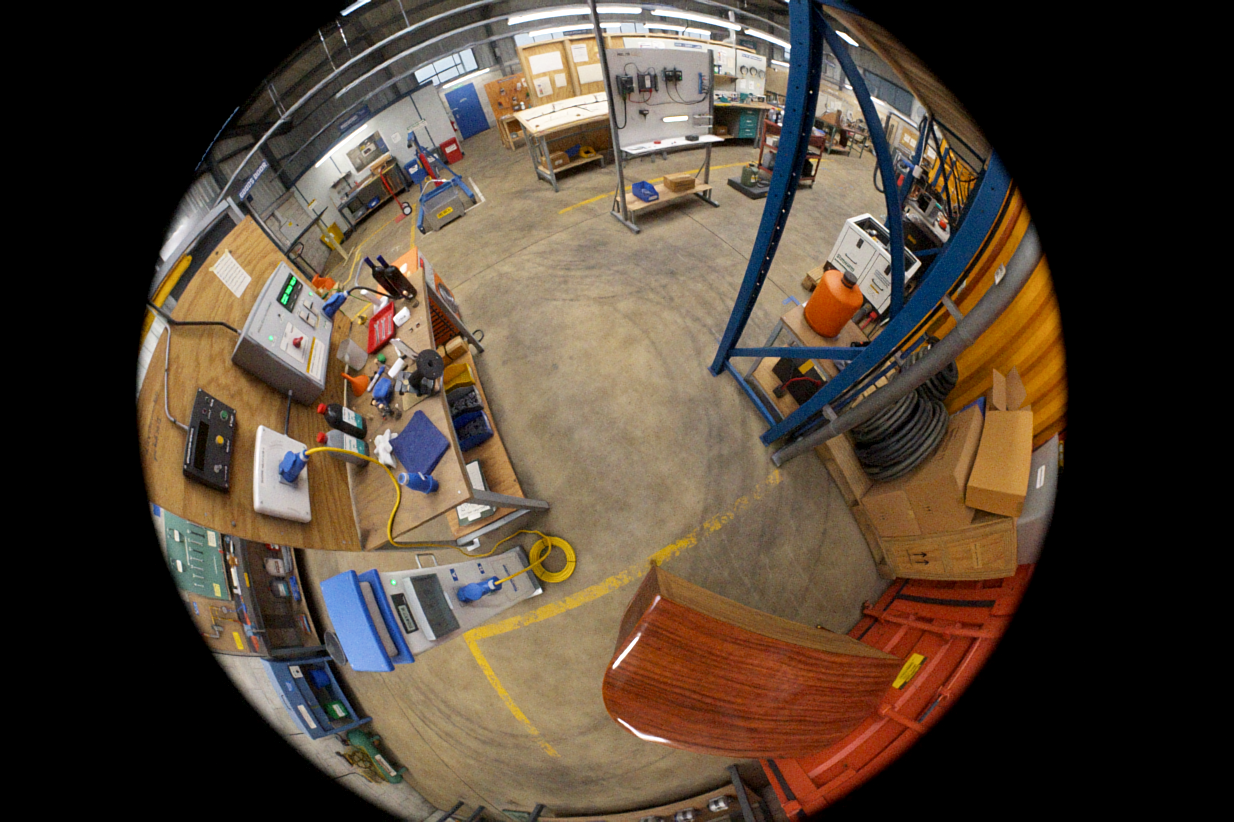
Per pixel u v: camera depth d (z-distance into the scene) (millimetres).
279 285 535
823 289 870
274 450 458
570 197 2808
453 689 1047
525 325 2065
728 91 2536
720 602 855
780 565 1200
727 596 1190
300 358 627
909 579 778
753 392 1476
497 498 965
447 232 2985
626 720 467
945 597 382
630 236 2335
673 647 567
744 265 2040
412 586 572
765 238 782
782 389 1384
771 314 1820
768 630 618
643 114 1434
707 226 2294
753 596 1160
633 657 569
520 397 1827
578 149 2876
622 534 1417
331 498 670
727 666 510
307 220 3403
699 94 1365
